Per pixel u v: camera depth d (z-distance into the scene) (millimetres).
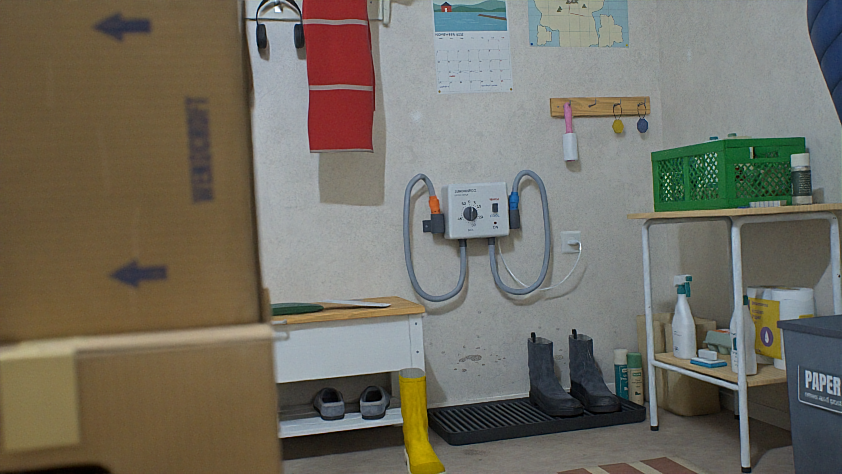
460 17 2934
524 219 3010
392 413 2573
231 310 626
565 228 3052
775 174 2315
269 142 2768
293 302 2610
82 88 600
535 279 3024
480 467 2323
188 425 562
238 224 626
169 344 560
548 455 2402
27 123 593
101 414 550
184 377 561
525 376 3019
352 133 2565
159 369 557
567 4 3041
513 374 3007
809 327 1959
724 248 2810
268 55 2764
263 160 2764
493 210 2858
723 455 2311
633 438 2531
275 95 2772
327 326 2434
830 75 2041
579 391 2889
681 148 2460
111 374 551
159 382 557
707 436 2509
